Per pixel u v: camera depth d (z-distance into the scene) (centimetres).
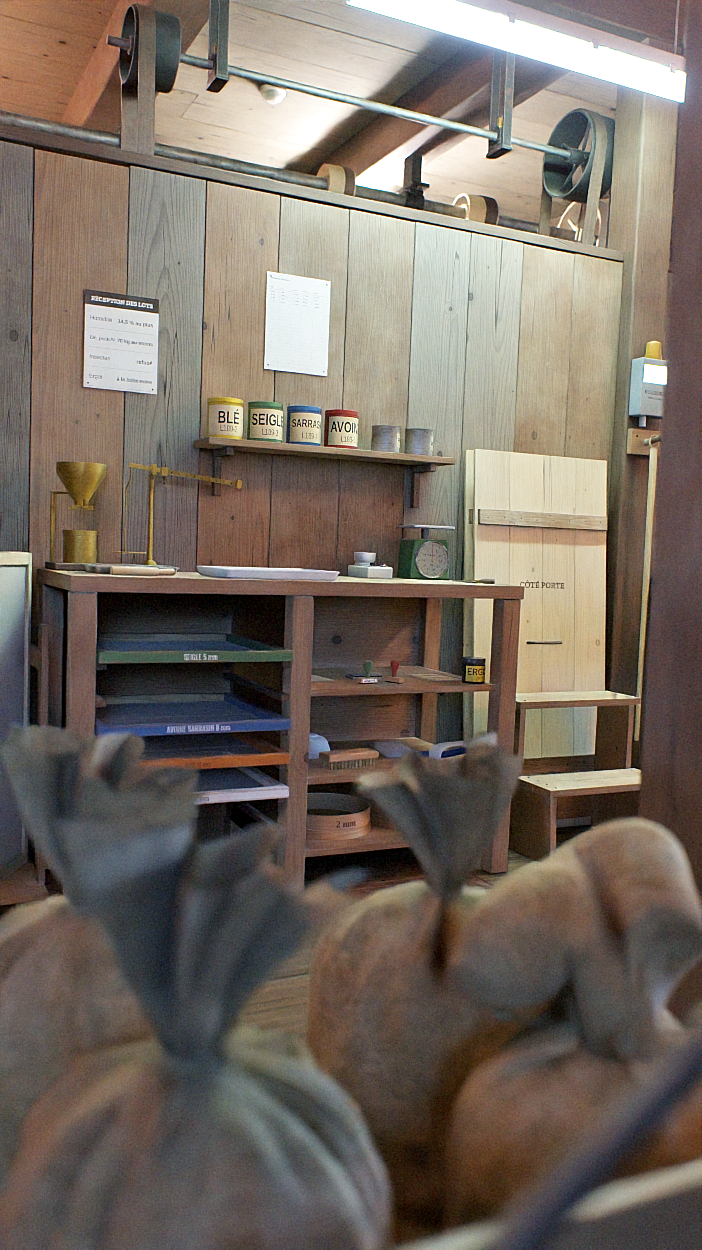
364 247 323.7
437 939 123.6
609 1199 69.7
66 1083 83.4
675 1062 40.7
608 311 366.6
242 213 305.7
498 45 298.2
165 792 110.3
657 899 98.3
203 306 303.3
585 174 377.3
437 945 123.4
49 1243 72.5
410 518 339.1
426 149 514.0
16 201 278.3
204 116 545.5
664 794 133.3
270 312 311.8
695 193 128.5
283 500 319.1
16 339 281.3
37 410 285.3
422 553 320.6
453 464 344.4
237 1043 83.8
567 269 357.5
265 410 300.6
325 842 285.6
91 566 255.5
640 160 360.0
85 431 291.4
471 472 345.5
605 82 488.9
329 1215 73.4
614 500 371.8
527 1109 93.3
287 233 312.2
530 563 350.1
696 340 128.3
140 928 73.7
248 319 309.3
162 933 75.5
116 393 294.3
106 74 451.7
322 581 269.7
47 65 493.3
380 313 328.1
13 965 106.3
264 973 77.9
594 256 361.9
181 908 71.0
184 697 304.9
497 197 651.0
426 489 340.7
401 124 510.5
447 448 342.9
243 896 74.2
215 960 76.0
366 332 326.5
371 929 125.8
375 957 122.8
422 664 338.5
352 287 323.1
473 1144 95.1
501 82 438.1
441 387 339.9
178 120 551.6
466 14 286.9
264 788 266.4
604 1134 39.5
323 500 324.9
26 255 280.6
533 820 317.2
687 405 129.7
